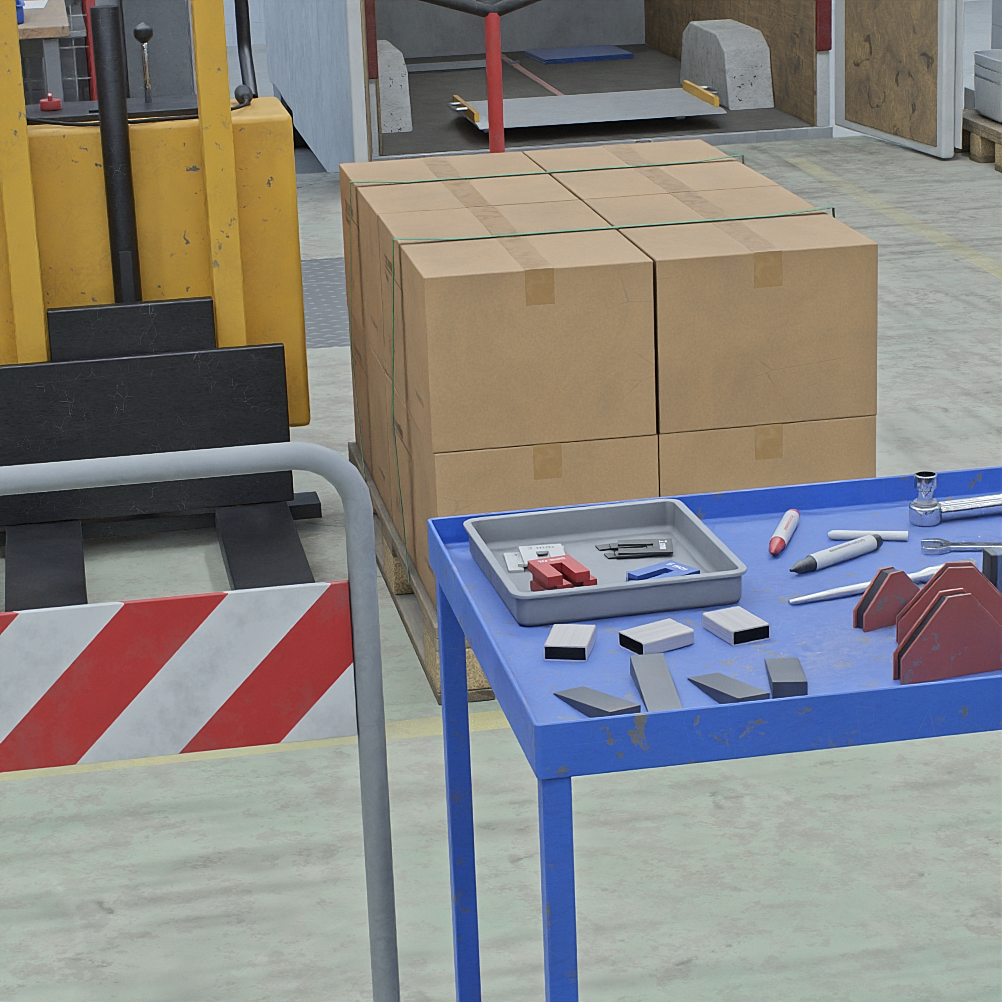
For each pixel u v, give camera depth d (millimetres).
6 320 5168
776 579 2479
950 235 8000
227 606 2443
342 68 10370
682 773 4037
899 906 3563
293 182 5198
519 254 4295
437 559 2555
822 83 10130
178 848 3838
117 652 2436
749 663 2264
